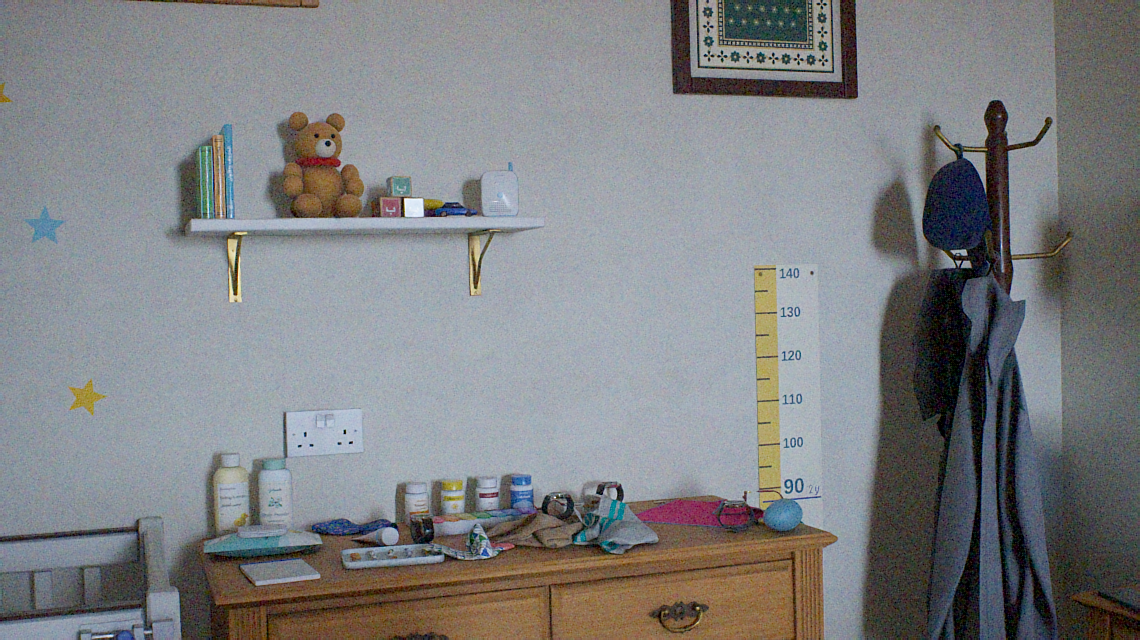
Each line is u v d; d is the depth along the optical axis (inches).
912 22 117.98
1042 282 123.34
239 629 79.44
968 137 120.23
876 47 116.73
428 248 103.14
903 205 117.95
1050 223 123.55
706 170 111.22
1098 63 117.98
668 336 110.27
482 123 104.47
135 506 95.94
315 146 94.62
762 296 113.05
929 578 111.68
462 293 104.14
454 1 103.52
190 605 97.38
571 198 107.13
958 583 102.84
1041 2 122.82
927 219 106.96
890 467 117.93
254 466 98.83
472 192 104.28
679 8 109.11
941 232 105.67
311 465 100.29
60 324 93.98
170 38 96.24
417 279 102.88
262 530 89.94
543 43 106.10
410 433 102.89
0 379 92.67
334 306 100.70
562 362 107.10
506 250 105.32
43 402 93.67
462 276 104.11
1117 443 117.43
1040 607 103.31
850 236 116.12
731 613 90.70
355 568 84.60
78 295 94.37
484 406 104.91
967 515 101.66
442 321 103.62
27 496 93.40
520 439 105.98
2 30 92.31
